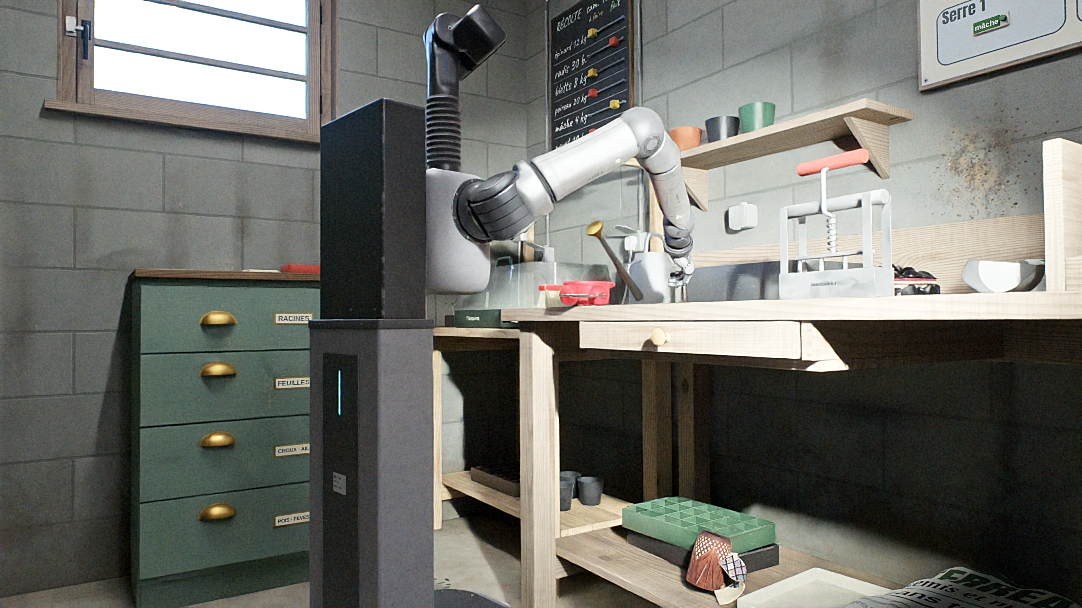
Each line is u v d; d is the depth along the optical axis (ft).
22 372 7.066
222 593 6.868
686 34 7.589
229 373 6.757
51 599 6.886
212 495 6.720
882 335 3.943
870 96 5.792
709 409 7.273
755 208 6.751
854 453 5.893
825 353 3.662
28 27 7.158
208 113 8.265
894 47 5.622
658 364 7.578
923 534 5.402
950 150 5.250
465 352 9.745
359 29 9.034
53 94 7.258
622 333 4.809
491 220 3.938
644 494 7.694
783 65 6.523
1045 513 4.714
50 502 7.165
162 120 7.677
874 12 5.767
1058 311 2.662
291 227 8.518
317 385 4.130
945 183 5.279
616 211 8.580
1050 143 2.997
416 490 3.733
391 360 3.649
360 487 3.728
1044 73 4.736
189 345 6.643
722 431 7.122
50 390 7.187
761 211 6.726
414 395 3.737
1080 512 4.548
